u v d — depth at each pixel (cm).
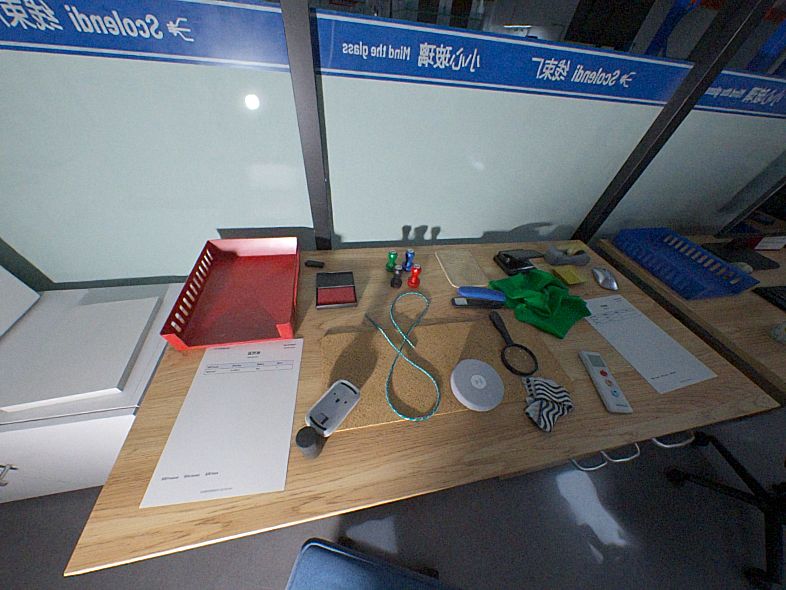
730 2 61.5
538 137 75.4
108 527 35.4
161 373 51.2
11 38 44.7
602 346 66.0
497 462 45.4
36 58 46.9
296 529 89.8
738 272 86.6
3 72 47.3
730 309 81.2
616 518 99.8
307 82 53.5
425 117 66.2
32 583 76.1
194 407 47.3
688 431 63.2
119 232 72.8
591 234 104.1
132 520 36.2
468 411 51.3
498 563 88.2
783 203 84.9
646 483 109.1
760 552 95.9
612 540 95.0
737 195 109.7
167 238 76.8
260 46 51.4
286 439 45.0
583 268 90.0
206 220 75.0
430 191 81.7
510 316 70.6
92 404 56.0
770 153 96.0
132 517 36.4
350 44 53.6
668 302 87.8
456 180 80.6
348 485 41.2
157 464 40.8
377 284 75.0
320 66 55.2
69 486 82.0
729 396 58.8
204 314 61.6
